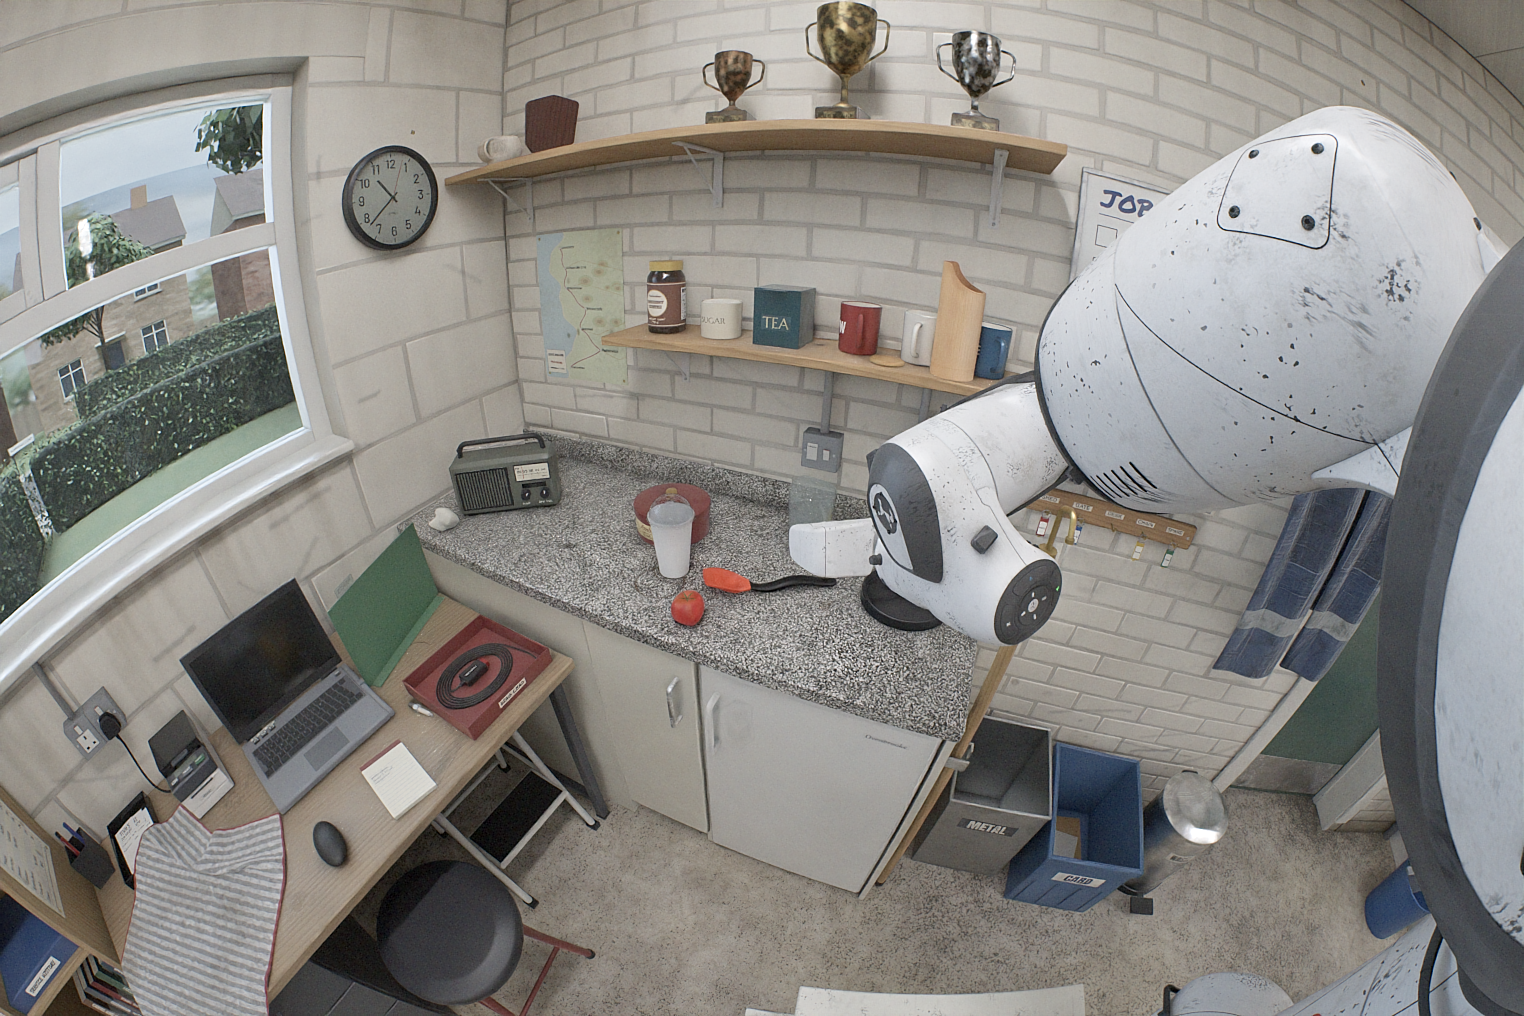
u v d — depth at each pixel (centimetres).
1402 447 5.8
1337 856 87.7
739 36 80.3
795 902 121.4
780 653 88.2
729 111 77.7
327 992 43.5
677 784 121.5
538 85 99.6
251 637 73.0
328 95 61.7
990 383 85.6
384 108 75.9
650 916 115.6
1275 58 37.3
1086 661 118.6
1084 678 121.0
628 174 105.7
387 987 60.7
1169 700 112.4
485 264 124.0
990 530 32.7
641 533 115.6
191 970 26.2
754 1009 92.8
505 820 116.3
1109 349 13.4
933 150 74.9
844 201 92.5
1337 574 65.3
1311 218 5.7
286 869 51.5
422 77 80.0
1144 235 11.4
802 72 80.8
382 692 90.2
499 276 130.2
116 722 43.0
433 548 112.9
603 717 119.0
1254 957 73.0
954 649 89.1
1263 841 108.4
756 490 131.3
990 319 93.2
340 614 82.5
